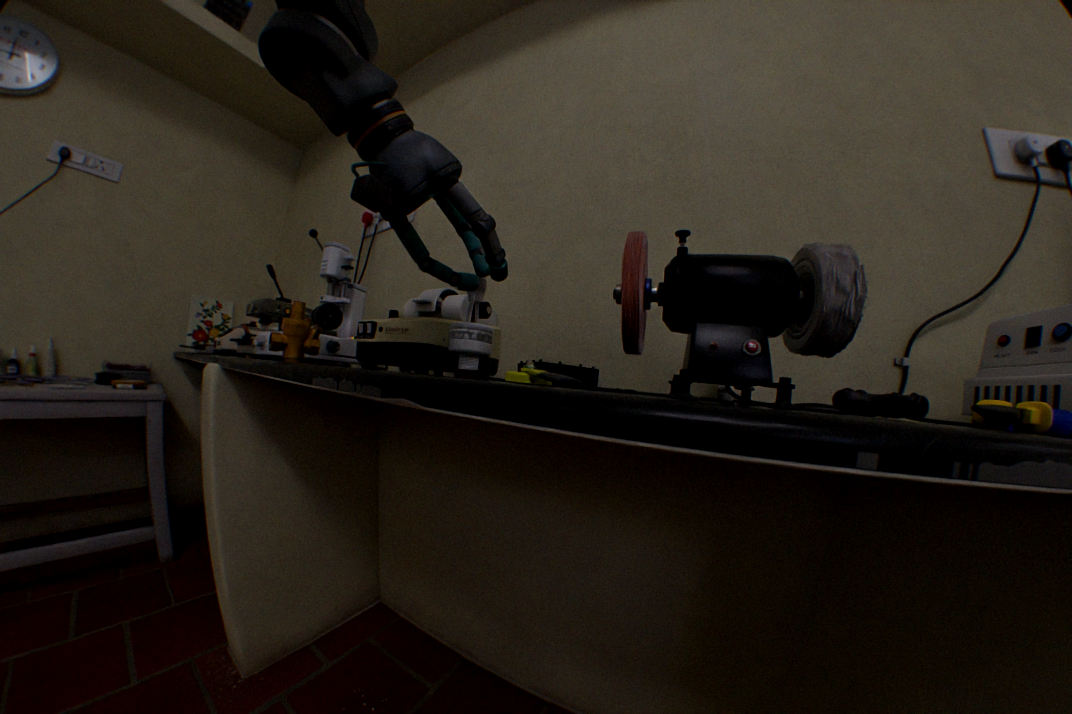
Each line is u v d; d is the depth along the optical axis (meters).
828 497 0.385
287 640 0.572
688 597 0.475
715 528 0.464
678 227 0.506
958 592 0.143
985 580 0.123
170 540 0.719
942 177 0.288
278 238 1.359
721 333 0.267
